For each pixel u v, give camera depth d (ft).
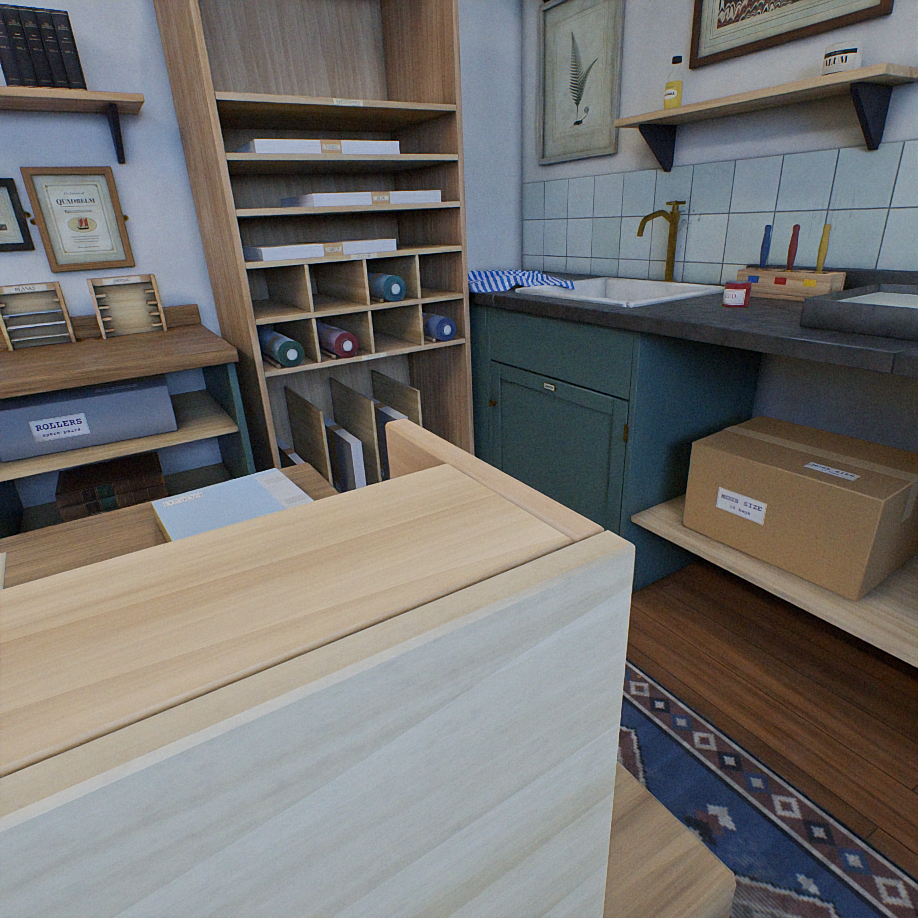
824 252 4.934
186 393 6.985
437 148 6.512
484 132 8.096
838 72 4.395
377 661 0.409
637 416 5.312
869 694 4.772
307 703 0.387
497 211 8.590
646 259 7.042
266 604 0.471
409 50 6.515
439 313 7.360
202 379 7.164
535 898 0.635
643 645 5.428
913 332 3.534
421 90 6.504
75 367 4.920
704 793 4.022
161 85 6.056
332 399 7.986
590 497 6.120
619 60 6.668
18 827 0.311
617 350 5.265
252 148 5.313
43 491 6.642
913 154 4.621
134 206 6.257
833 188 5.157
